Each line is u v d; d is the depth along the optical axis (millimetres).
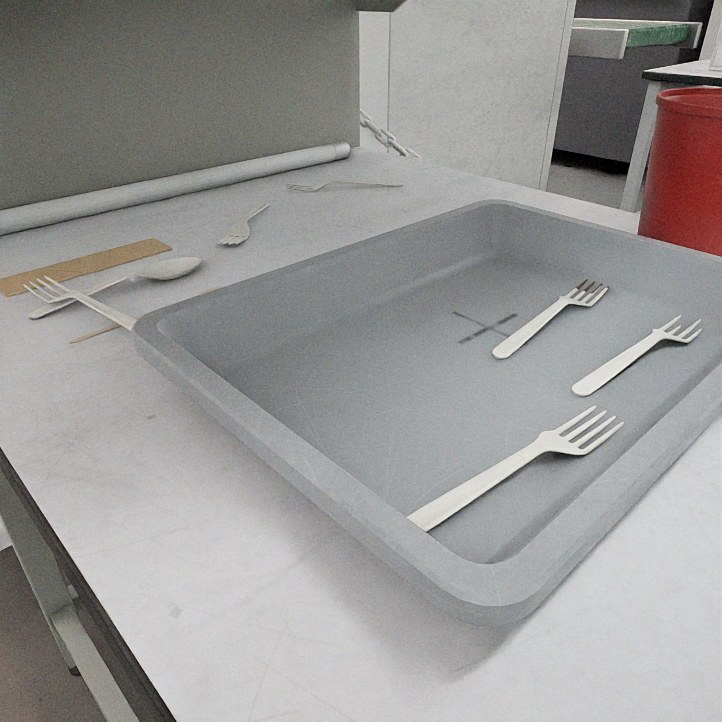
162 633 256
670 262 492
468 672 241
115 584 277
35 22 649
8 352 452
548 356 436
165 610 265
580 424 368
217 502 320
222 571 283
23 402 398
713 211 517
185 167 830
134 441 363
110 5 691
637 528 304
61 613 919
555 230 559
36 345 461
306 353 440
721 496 323
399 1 855
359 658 246
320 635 255
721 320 469
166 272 571
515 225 587
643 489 271
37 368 433
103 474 339
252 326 436
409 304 507
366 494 256
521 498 315
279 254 616
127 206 743
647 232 572
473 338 458
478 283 543
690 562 286
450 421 371
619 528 304
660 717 226
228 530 304
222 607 266
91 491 328
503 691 234
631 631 256
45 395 404
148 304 520
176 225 691
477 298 517
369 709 229
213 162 856
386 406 385
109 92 727
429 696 233
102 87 719
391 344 451
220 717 226
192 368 340
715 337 459
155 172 804
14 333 477
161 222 700
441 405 385
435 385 405
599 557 289
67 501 321
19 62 653
